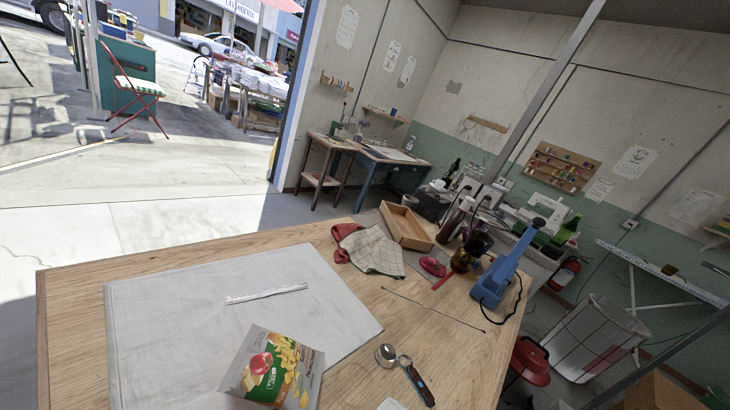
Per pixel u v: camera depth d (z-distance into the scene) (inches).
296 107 92.59
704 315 84.56
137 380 13.11
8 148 69.59
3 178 59.93
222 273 21.04
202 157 108.46
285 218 89.86
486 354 24.08
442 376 20.18
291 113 95.00
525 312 92.99
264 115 183.16
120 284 17.16
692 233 84.25
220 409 13.33
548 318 95.21
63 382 12.14
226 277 20.85
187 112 155.30
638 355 95.30
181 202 76.49
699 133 80.94
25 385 32.27
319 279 24.61
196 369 14.50
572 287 107.10
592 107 96.64
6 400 30.61
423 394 18.04
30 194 58.46
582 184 100.88
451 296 30.47
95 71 108.39
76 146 82.07
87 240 53.71
